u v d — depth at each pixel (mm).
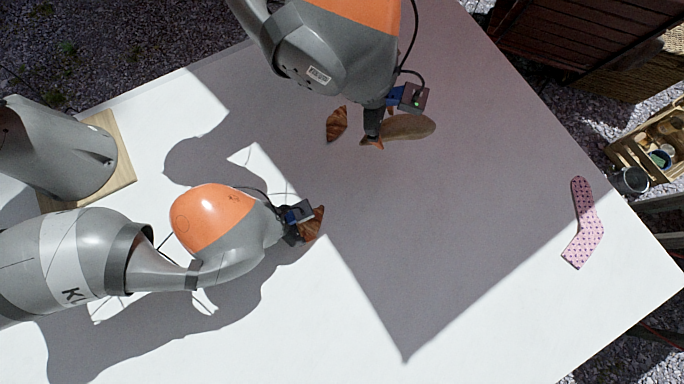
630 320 689
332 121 781
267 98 846
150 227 434
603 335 680
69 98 1681
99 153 731
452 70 878
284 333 676
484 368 659
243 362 659
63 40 1792
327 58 279
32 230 321
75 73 1716
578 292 706
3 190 764
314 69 286
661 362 1318
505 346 672
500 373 657
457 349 670
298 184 775
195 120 825
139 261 366
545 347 672
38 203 743
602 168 1585
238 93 850
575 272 719
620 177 1421
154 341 669
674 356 1327
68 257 324
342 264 720
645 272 720
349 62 292
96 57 1754
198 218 403
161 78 866
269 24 276
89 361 656
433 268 719
